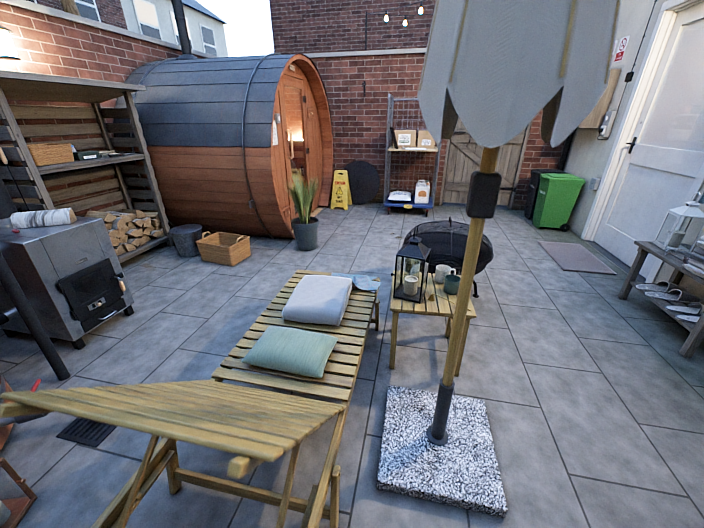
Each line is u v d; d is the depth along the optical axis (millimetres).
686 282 2064
